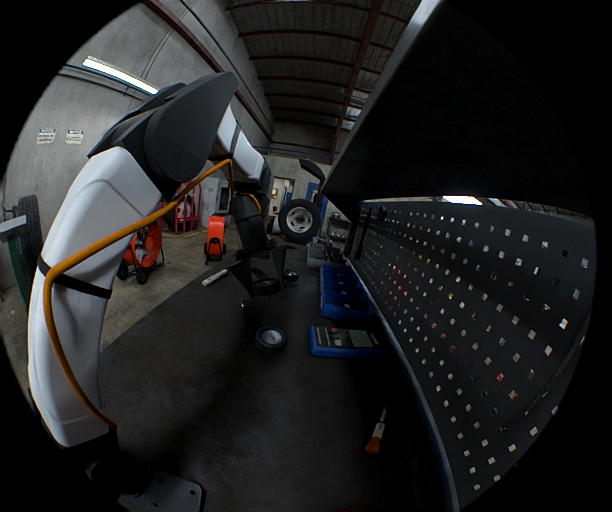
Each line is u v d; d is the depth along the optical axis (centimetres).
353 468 10.7
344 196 95.1
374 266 67.8
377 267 64.7
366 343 33.3
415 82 5.3
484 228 18.4
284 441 14.8
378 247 67.4
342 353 31.2
